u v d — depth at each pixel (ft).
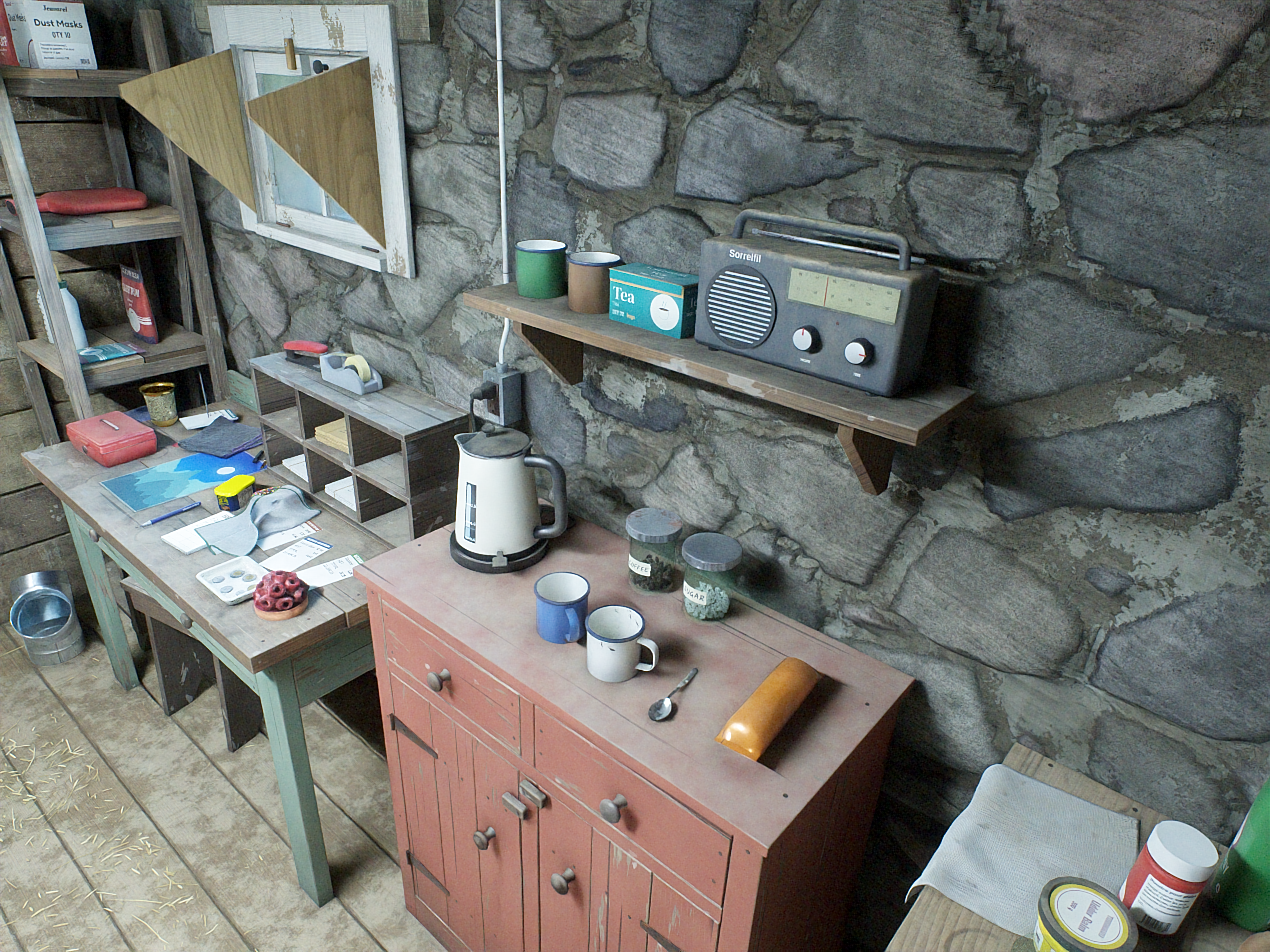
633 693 3.961
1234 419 3.024
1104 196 3.034
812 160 3.714
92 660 8.525
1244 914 3.019
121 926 5.999
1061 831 3.414
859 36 3.393
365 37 5.317
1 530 8.643
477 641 4.263
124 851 6.545
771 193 3.943
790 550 4.547
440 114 5.275
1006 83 3.157
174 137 6.297
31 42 6.563
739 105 3.873
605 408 5.164
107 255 8.564
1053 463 3.468
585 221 4.789
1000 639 3.856
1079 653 3.703
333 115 5.302
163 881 6.326
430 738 4.984
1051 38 2.972
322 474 6.559
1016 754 3.795
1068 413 3.432
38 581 8.357
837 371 3.408
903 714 4.357
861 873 4.926
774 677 3.809
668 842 3.718
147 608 7.260
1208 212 2.844
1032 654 3.777
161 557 5.778
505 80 4.874
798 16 3.622
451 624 4.381
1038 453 3.503
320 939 5.968
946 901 3.109
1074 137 3.103
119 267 8.692
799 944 4.270
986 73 3.163
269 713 5.471
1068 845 3.354
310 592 5.479
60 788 7.065
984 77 3.166
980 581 3.827
